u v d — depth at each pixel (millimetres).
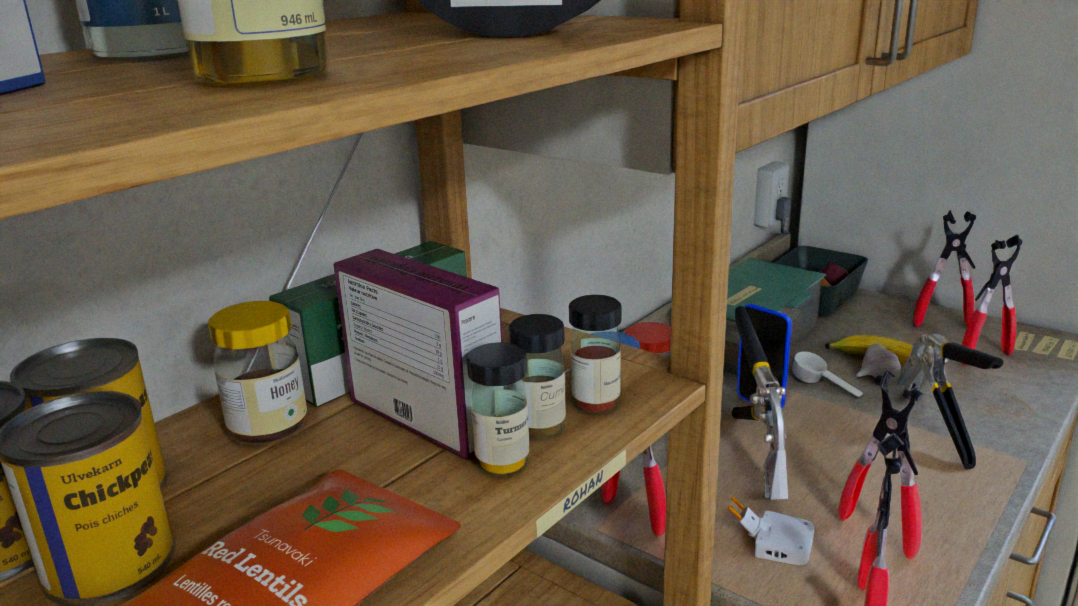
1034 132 1526
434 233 1015
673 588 959
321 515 597
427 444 755
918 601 966
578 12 639
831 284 1738
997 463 1204
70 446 558
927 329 1607
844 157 1752
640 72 771
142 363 803
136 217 768
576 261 1314
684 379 848
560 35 663
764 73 931
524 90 536
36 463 539
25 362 668
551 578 1096
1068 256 1557
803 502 1138
